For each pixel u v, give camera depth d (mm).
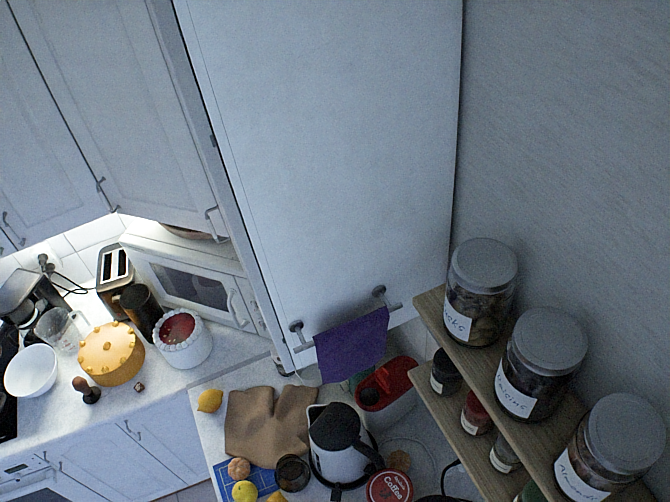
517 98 502
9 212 1108
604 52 364
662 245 382
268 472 1182
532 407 540
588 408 579
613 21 341
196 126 484
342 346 757
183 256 1293
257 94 487
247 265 642
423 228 742
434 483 1064
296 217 621
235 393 1346
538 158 508
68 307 1578
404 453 1145
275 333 765
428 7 496
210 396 1289
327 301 763
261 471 1186
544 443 558
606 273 468
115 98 913
